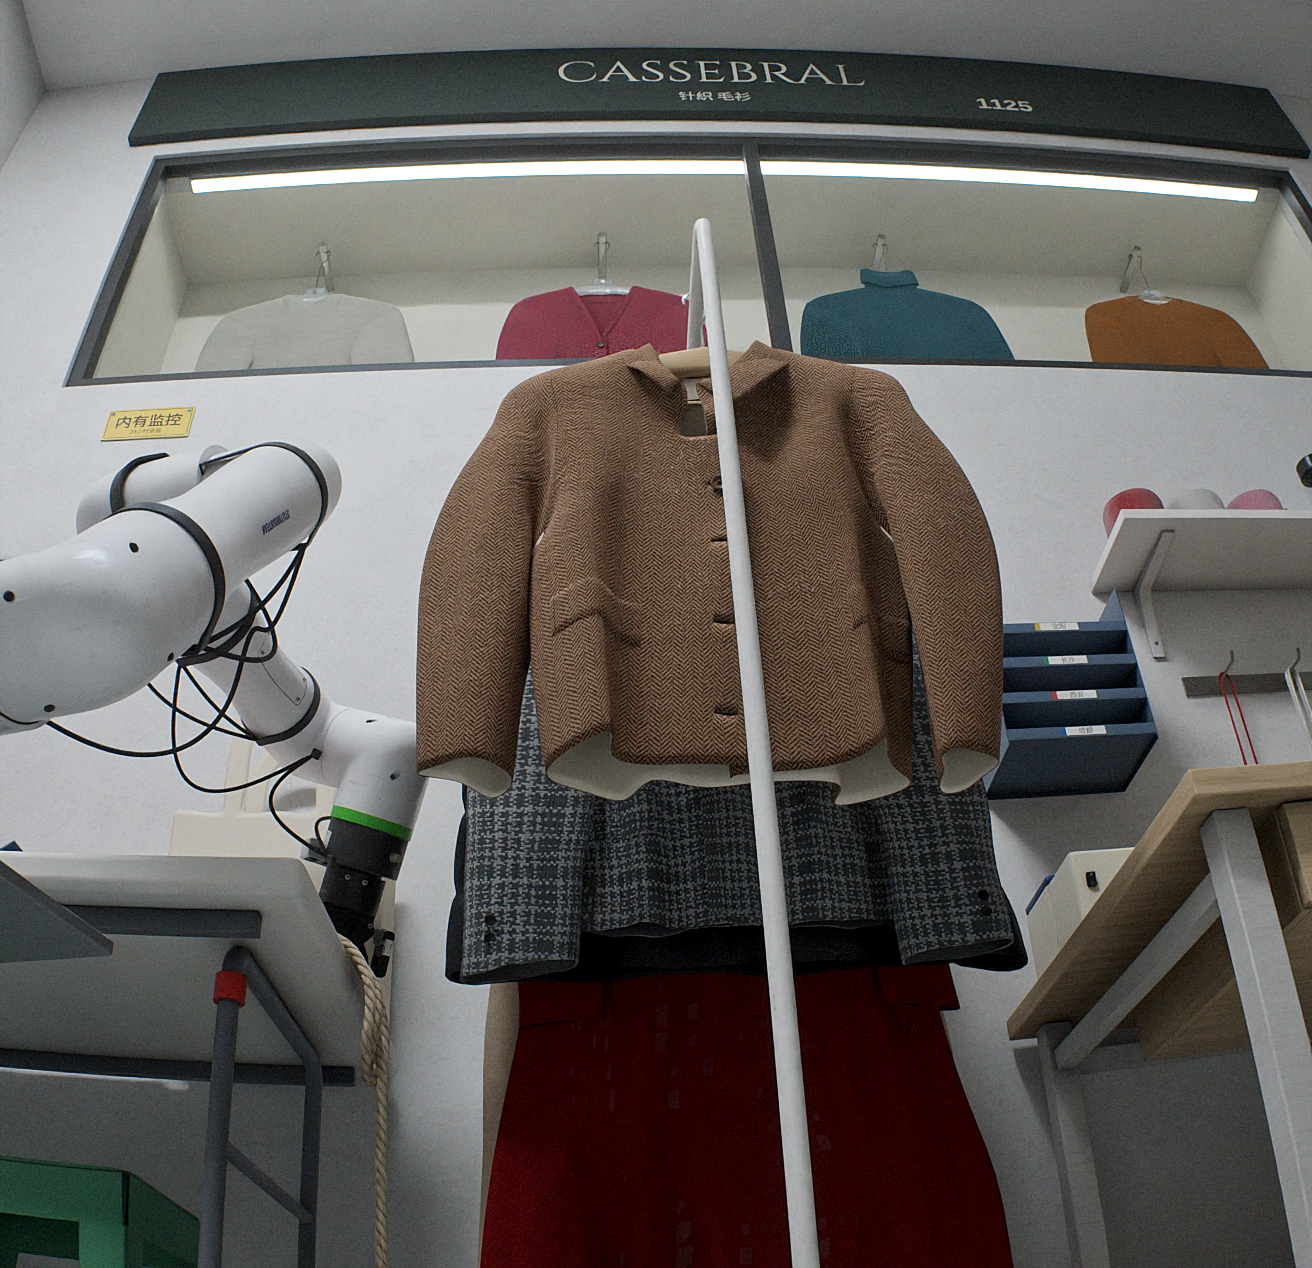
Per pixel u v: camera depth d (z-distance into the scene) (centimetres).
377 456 233.8
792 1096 90.8
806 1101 139.0
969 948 137.6
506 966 135.3
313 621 211.3
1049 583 221.8
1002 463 238.5
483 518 138.6
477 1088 166.4
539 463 145.9
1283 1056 102.3
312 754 157.2
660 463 145.0
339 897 151.7
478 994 174.6
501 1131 135.9
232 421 238.3
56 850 183.6
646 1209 130.2
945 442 241.1
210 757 195.0
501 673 126.4
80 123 303.3
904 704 131.2
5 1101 159.3
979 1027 173.8
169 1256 130.1
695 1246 129.3
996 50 326.8
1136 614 218.4
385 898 168.6
